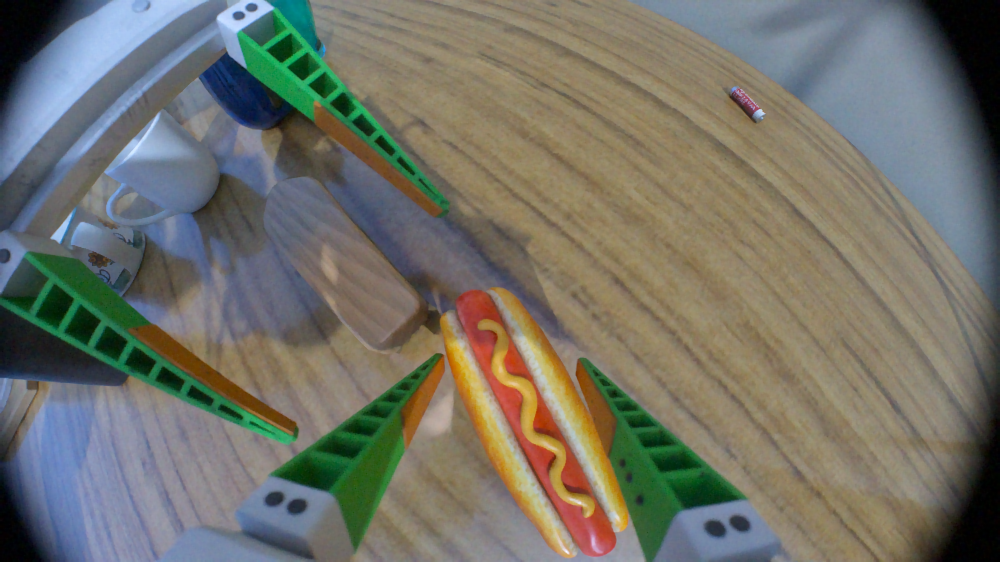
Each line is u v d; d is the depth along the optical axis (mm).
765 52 272
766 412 158
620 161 225
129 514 150
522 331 145
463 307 146
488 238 210
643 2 345
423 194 108
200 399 69
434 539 151
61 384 194
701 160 224
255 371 190
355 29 334
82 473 160
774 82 264
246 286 212
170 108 343
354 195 230
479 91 261
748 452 152
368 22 338
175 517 152
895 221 194
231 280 215
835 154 225
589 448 127
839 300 176
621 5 322
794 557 122
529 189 220
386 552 149
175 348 70
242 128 283
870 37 161
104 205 285
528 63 273
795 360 166
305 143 258
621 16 309
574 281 197
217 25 67
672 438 73
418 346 190
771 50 264
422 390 116
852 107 226
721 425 160
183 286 219
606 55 275
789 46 242
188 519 152
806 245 193
